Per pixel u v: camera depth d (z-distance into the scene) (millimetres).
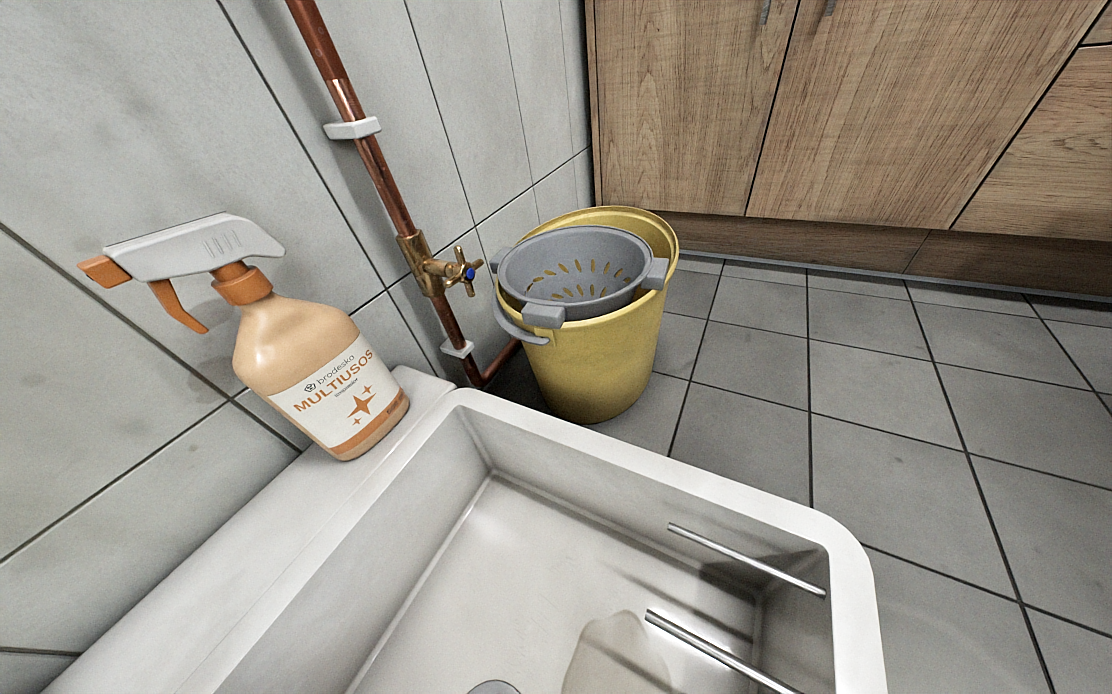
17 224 212
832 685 218
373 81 379
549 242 554
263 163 310
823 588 257
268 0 289
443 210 507
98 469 264
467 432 454
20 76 202
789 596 315
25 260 217
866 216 706
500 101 561
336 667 343
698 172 790
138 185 250
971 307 711
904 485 476
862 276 829
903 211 675
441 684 359
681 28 641
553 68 670
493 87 540
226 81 278
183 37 253
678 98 714
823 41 575
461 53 473
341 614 334
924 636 364
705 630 366
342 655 346
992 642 355
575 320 436
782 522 285
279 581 296
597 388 526
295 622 293
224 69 275
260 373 278
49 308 229
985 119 554
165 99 252
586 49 764
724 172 767
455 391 437
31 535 243
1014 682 334
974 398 560
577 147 831
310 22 282
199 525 330
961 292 748
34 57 205
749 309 788
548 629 382
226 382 323
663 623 252
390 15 379
